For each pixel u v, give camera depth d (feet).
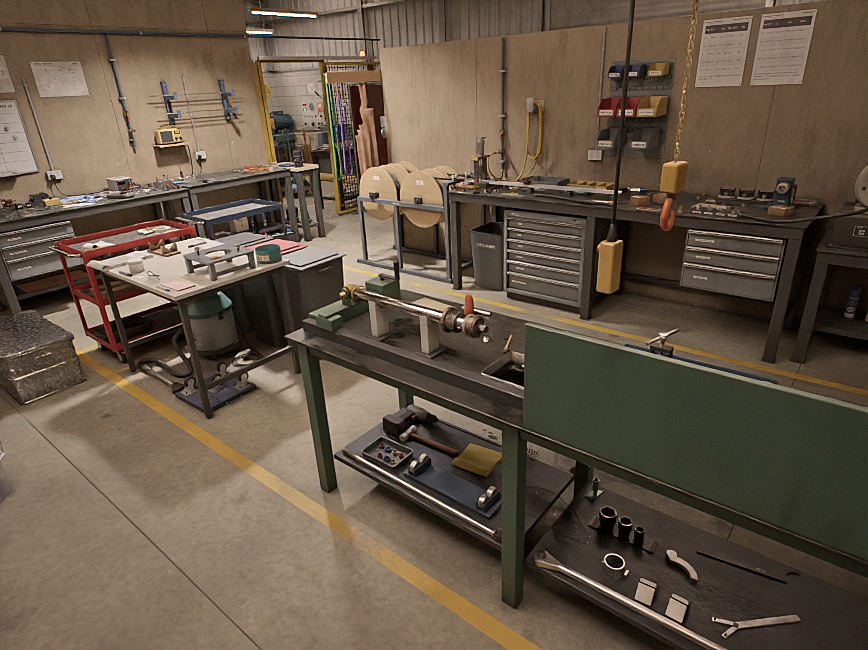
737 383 3.910
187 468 9.341
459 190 15.531
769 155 12.422
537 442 5.471
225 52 20.657
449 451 8.284
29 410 11.352
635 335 13.160
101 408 11.281
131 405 11.331
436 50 16.985
